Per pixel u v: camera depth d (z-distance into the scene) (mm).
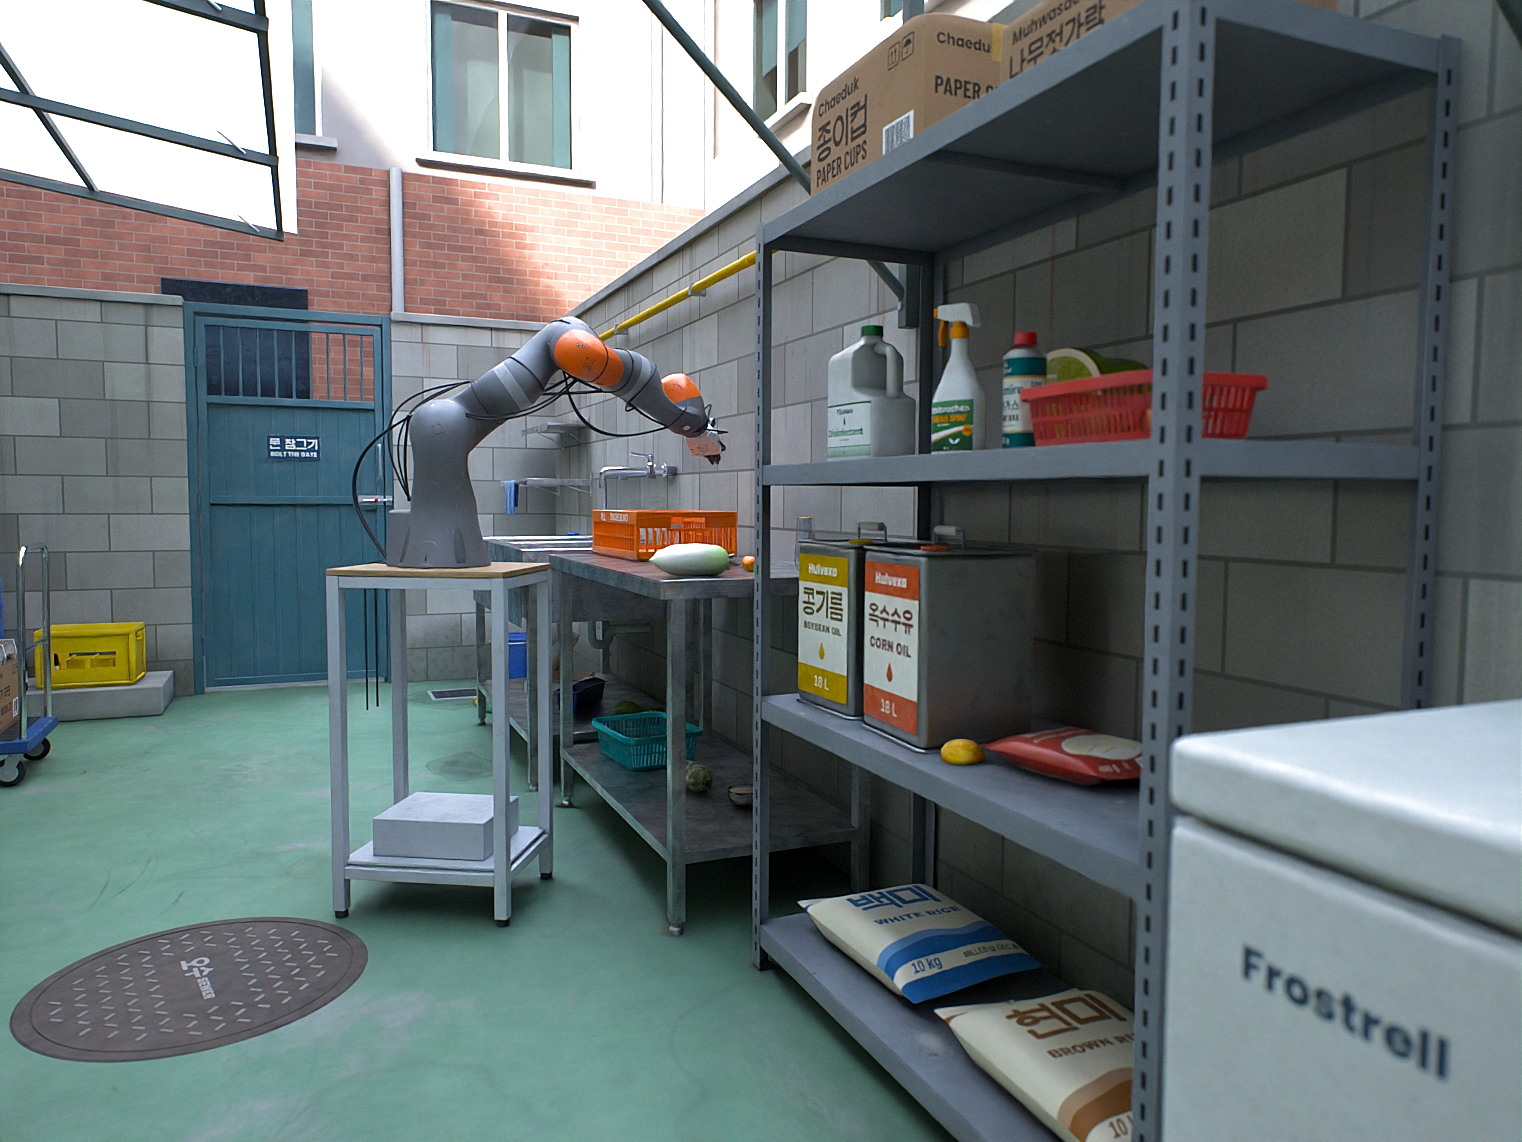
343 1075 1996
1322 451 1346
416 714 5309
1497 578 1381
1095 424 1483
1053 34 1635
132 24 3437
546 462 6477
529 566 2832
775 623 3504
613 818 3601
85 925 2688
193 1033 2143
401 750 3047
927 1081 1794
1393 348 1505
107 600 5591
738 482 3777
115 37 3541
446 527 2741
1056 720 2198
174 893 2905
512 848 2840
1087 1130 1533
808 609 2320
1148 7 1272
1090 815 1529
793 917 2492
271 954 2516
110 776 4112
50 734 4829
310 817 3597
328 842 3338
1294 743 883
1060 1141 1629
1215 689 1812
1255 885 833
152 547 5659
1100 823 1492
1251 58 1428
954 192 2052
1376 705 1540
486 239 8339
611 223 8731
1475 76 1394
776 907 2824
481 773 4180
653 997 2312
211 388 7615
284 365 7796
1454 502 1430
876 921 2204
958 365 1910
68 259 7240
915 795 2629
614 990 2344
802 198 3250
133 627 5513
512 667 6126
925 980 2033
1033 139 1749
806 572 2325
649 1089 1953
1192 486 1258
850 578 2158
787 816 2934
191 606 5751
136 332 5569
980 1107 1718
